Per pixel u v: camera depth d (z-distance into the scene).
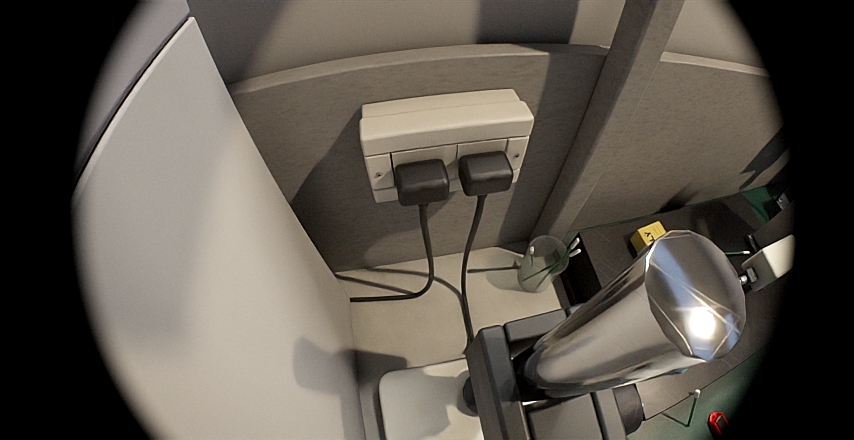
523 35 0.231
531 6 0.210
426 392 0.332
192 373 0.089
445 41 0.227
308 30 0.198
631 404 0.149
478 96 0.232
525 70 0.228
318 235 0.358
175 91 0.101
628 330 0.063
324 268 0.315
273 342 0.164
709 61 0.243
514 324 0.162
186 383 0.084
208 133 0.128
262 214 0.184
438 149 0.225
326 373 0.246
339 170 0.281
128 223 0.073
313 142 0.248
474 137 0.222
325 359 0.253
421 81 0.222
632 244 0.391
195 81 0.116
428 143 0.219
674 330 0.052
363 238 0.381
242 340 0.131
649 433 0.309
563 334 0.102
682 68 0.238
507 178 0.223
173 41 0.097
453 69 0.218
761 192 0.530
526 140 0.233
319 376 0.227
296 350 0.195
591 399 0.138
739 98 0.280
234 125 0.156
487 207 0.376
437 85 0.228
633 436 0.310
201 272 0.110
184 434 0.073
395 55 0.211
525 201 0.381
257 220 0.175
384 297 0.419
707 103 0.283
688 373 0.292
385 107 0.224
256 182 0.180
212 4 0.160
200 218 0.116
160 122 0.092
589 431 0.128
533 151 0.308
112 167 0.067
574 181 0.315
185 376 0.084
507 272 0.445
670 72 0.242
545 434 0.130
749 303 0.332
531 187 0.359
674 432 0.304
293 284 0.218
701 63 0.237
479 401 0.187
